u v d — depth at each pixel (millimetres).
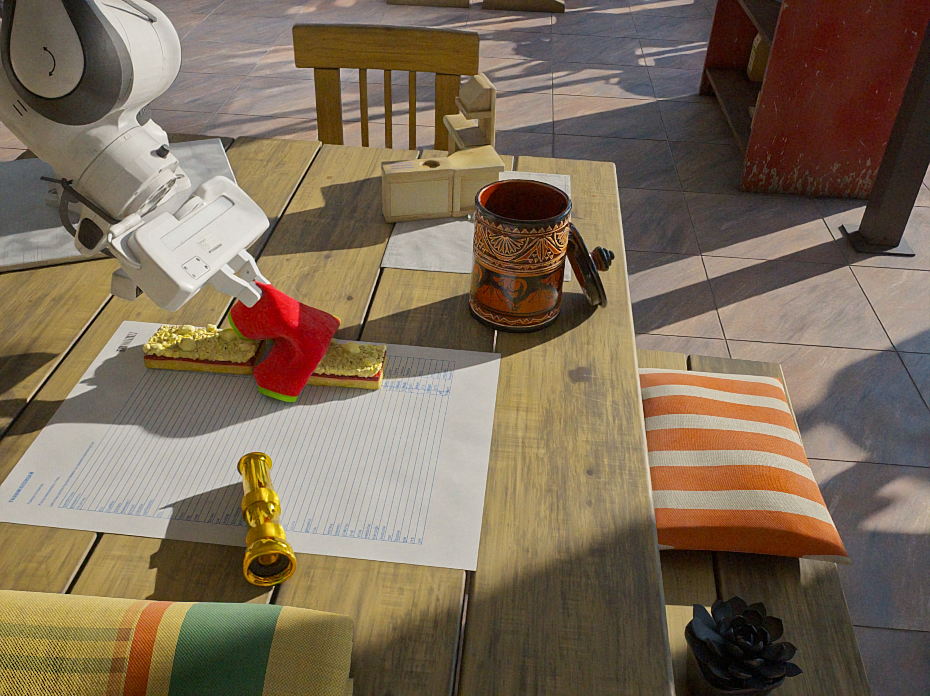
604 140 3398
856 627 1595
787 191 3049
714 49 3729
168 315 977
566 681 623
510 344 955
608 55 4260
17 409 840
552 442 828
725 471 1158
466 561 708
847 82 2814
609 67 4113
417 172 1134
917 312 2466
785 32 2738
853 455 1971
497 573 699
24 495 750
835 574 1118
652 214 2901
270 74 3876
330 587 682
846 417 2079
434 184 1150
